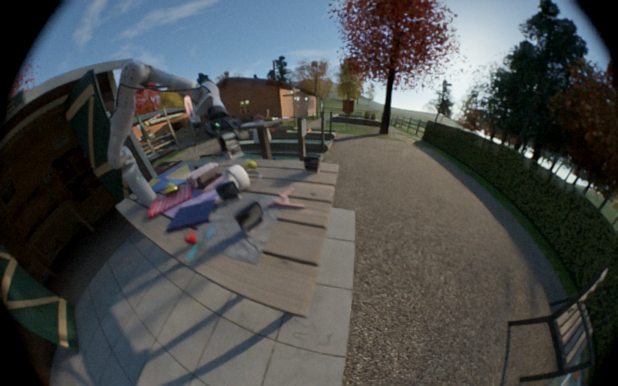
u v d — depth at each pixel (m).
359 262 1.053
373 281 0.921
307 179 0.592
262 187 0.542
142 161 1.143
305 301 0.231
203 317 0.640
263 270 0.277
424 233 1.263
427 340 0.546
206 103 0.315
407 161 3.010
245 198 0.482
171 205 0.424
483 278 0.771
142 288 0.641
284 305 0.223
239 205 0.450
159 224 0.356
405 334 0.607
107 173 0.622
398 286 0.872
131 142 0.918
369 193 1.830
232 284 0.244
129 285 0.607
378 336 0.624
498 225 1.272
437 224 1.359
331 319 0.727
